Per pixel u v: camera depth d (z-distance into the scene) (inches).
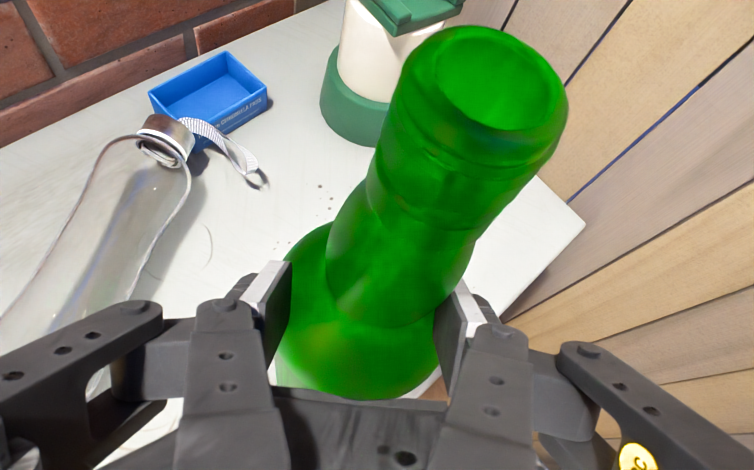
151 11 14.79
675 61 15.32
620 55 16.65
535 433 41.53
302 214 14.90
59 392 2.75
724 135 15.48
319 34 18.55
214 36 17.63
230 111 14.78
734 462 2.49
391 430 2.60
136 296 12.77
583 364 3.53
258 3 17.96
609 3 15.83
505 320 34.15
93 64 14.85
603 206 21.36
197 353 2.76
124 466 2.10
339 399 2.91
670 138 17.04
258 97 15.37
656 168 18.19
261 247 14.15
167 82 14.69
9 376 2.55
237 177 15.01
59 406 2.76
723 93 14.76
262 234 14.34
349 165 16.07
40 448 2.66
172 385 3.70
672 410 2.98
